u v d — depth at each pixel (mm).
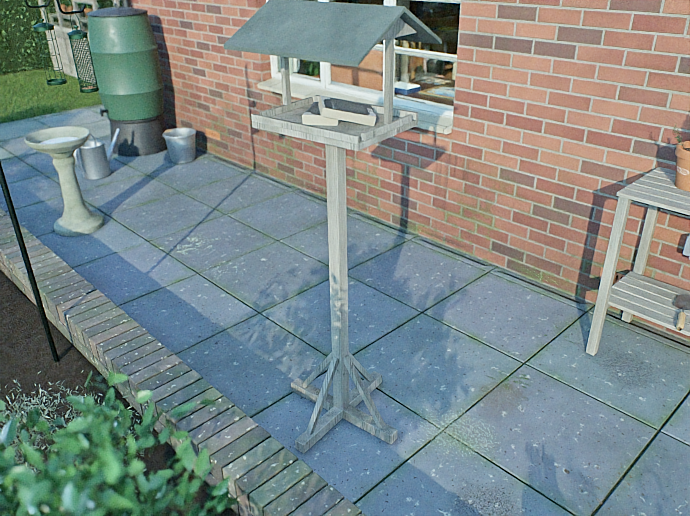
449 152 3541
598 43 2720
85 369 2756
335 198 2002
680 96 2551
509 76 3095
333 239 2083
